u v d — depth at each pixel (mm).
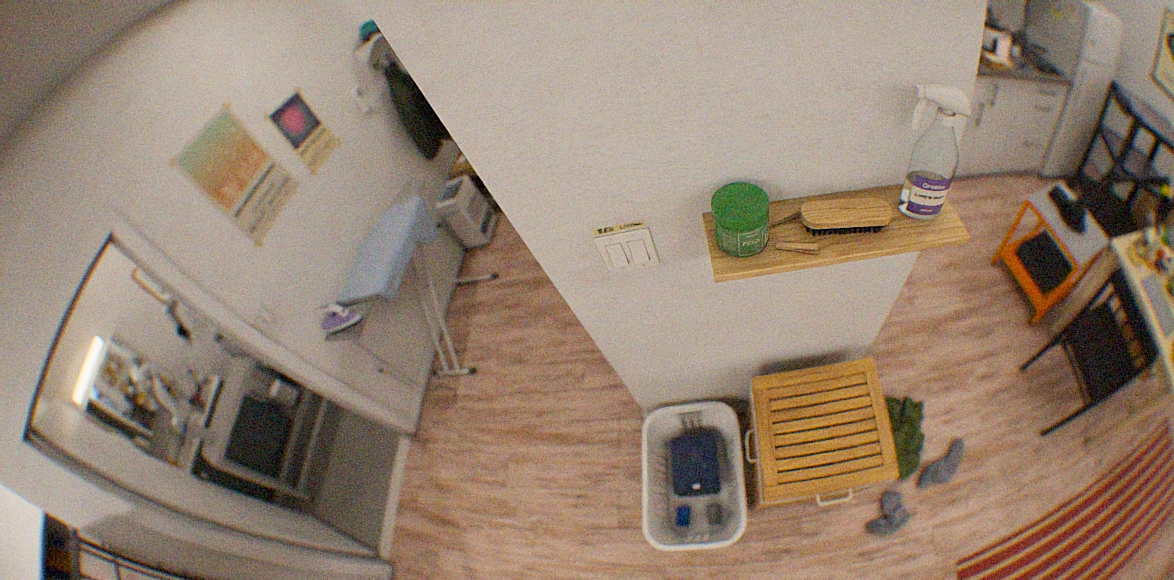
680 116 529
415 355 2352
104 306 1340
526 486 1777
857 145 514
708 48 433
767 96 479
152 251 832
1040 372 968
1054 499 630
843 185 588
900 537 1010
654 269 839
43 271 339
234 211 1239
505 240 2940
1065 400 807
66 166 398
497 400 2134
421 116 2426
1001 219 1455
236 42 1114
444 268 2784
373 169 2158
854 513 1166
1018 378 1037
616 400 1888
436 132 2624
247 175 1301
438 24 418
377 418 1971
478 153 609
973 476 966
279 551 1106
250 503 1517
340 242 1876
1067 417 669
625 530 1500
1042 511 649
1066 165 1159
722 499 1432
